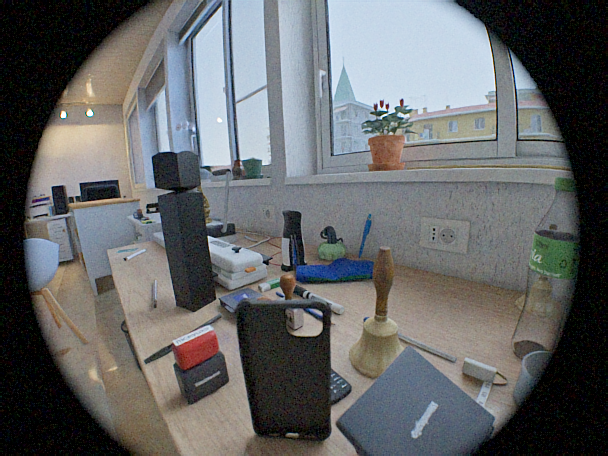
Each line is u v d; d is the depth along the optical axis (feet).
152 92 8.660
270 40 2.948
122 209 7.508
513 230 1.542
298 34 3.001
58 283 8.078
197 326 1.372
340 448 0.673
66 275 8.956
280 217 3.479
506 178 1.483
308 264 2.329
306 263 2.274
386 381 0.606
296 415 0.711
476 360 0.976
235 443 0.697
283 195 3.336
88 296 7.076
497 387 0.809
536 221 1.424
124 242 7.661
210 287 1.642
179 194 1.385
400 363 0.664
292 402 0.699
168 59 6.007
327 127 3.305
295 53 3.018
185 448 0.666
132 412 3.152
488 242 1.678
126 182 14.028
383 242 2.340
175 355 0.822
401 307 1.482
